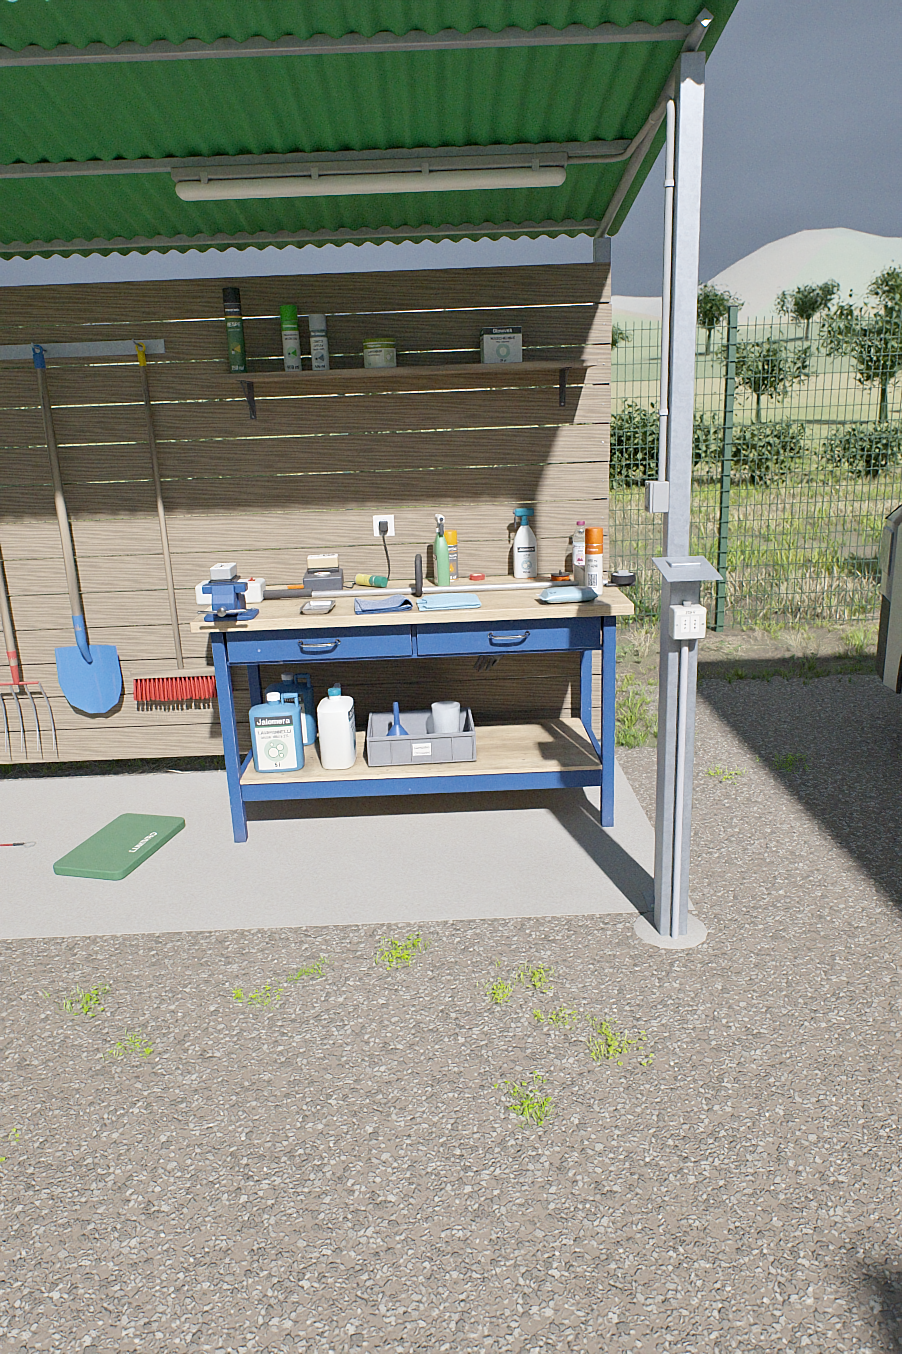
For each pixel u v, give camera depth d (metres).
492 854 3.179
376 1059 2.194
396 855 3.200
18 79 2.284
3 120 2.495
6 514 3.603
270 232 3.352
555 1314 1.558
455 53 2.252
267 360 3.457
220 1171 1.884
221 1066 2.191
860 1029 2.229
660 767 2.557
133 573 3.676
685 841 2.568
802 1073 2.091
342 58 2.239
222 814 3.594
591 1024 2.283
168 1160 1.917
